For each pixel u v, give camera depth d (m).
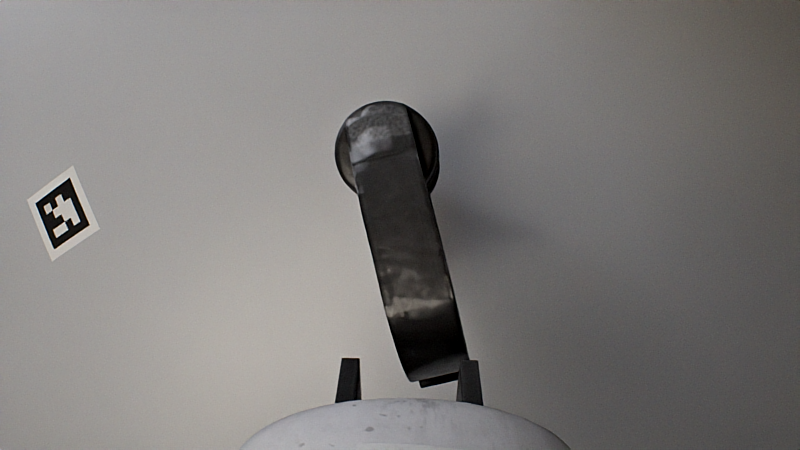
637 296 0.296
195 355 0.311
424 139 0.152
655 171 0.293
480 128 0.298
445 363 0.145
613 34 0.291
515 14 0.294
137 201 0.310
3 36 0.311
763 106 0.287
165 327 0.312
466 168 0.299
